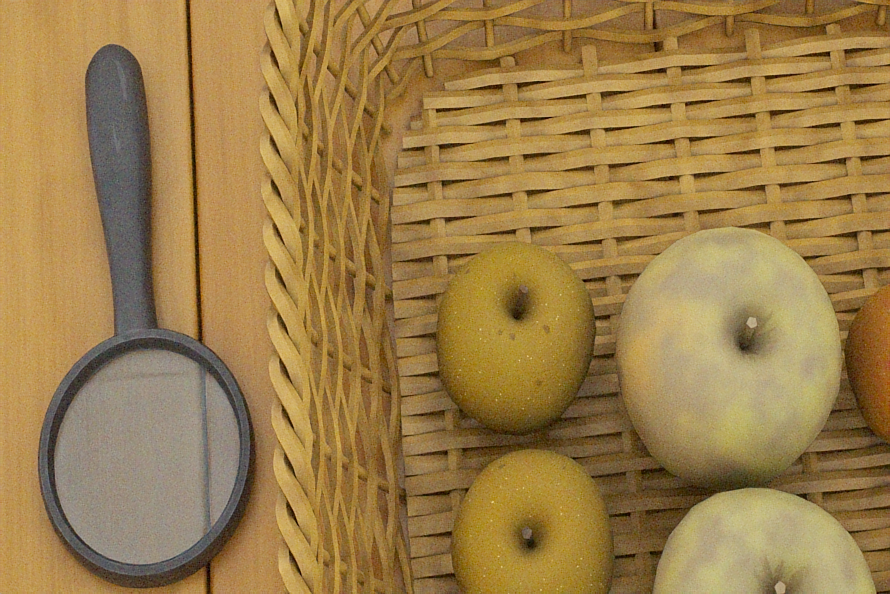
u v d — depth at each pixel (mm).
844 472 781
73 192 824
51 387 797
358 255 787
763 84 835
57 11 851
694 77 837
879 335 748
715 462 726
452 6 852
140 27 848
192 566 764
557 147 825
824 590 692
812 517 701
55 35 847
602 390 791
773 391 715
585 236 812
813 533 697
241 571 773
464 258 811
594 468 781
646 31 840
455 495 778
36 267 813
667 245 810
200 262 815
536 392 744
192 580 772
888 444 786
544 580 713
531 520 726
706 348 717
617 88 833
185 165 828
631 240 814
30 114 835
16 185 825
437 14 827
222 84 840
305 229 750
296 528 693
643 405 733
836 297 804
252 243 817
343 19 799
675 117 830
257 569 774
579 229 812
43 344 803
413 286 804
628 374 739
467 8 828
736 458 723
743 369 717
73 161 828
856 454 784
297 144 754
